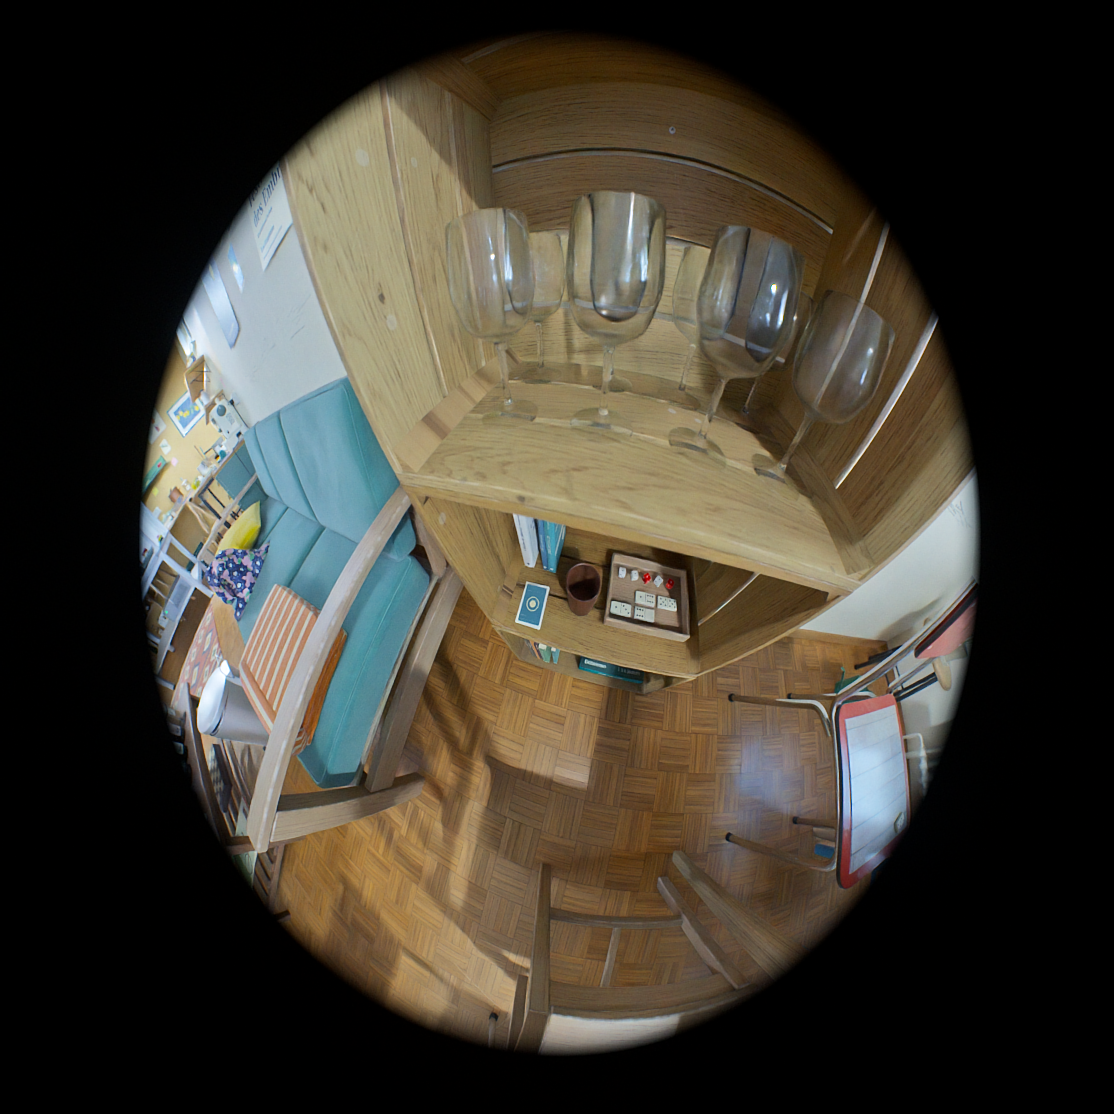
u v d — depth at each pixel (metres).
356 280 0.081
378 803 0.322
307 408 0.303
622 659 0.422
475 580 0.361
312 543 0.569
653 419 0.216
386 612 0.449
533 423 0.209
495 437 0.197
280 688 0.235
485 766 0.570
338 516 0.462
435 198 0.100
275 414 0.361
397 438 0.165
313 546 0.561
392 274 0.104
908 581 0.262
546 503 0.157
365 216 0.062
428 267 0.132
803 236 0.085
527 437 0.195
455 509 0.277
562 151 0.115
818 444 0.159
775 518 0.141
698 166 0.094
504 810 0.499
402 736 0.446
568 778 0.557
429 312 0.155
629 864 0.397
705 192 0.109
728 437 0.206
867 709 0.197
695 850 0.387
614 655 0.427
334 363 0.386
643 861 0.397
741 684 0.658
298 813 0.132
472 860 0.401
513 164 0.133
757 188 0.081
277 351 0.341
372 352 0.116
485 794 0.522
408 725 0.472
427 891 0.317
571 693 0.702
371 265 0.086
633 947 0.234
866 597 0.406
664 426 0.208
